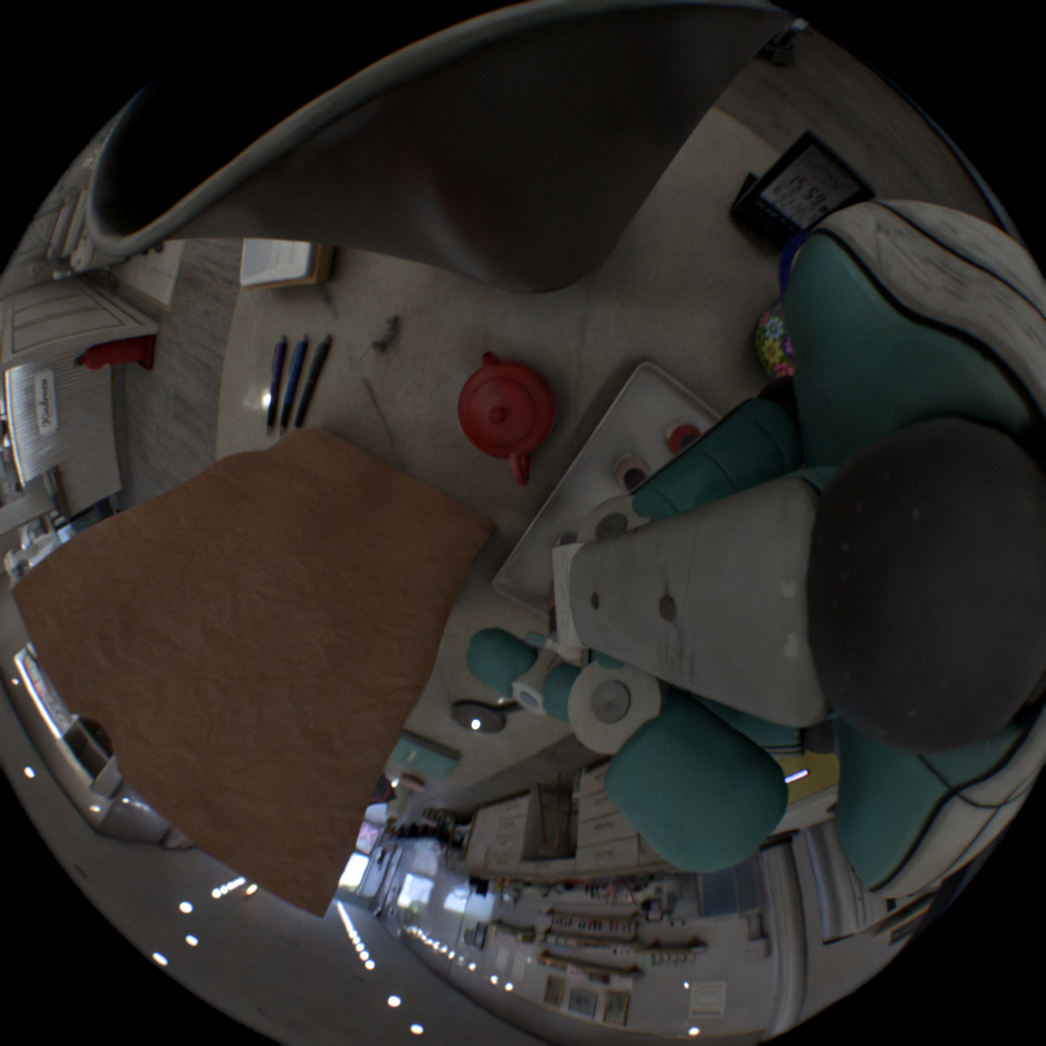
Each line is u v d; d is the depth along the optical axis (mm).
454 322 276
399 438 339
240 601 149
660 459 303
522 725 565
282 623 155
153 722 72
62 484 914
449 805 3361
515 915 1817
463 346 286
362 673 159
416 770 814
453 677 520
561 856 1728
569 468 305
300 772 100
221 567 155
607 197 64
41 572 58
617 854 1283
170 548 137
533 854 1950
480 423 258
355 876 4719
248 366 319
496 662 99
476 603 429
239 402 345
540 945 1350
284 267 238
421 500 330
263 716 110
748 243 194
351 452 330
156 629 103
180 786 62
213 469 203
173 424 1308
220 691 104
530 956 1289
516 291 256
